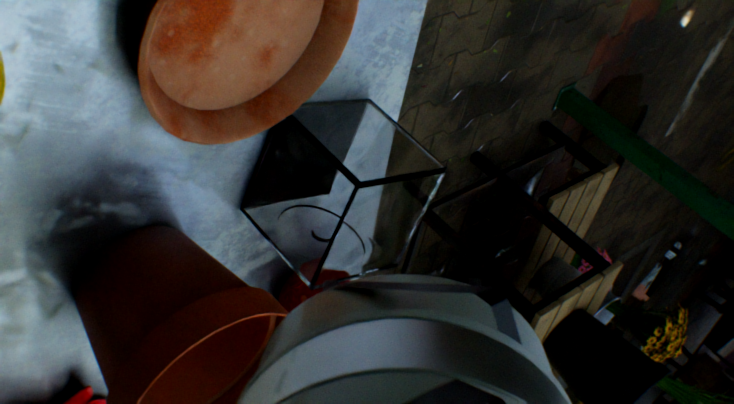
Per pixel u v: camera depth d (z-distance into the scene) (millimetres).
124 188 443
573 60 2653
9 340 461
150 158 441
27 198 404
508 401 142
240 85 441
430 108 2281
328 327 165
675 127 3723
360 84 519
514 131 2705
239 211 522
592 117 2670
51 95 375
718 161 4556
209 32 403
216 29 405
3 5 333
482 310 200
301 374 152
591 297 2330
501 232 3188
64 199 420
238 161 490
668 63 3184
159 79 402
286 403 145
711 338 6834
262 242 562
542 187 3163
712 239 5754
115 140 417
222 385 499
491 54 2308
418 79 2154
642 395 2105
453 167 2590
